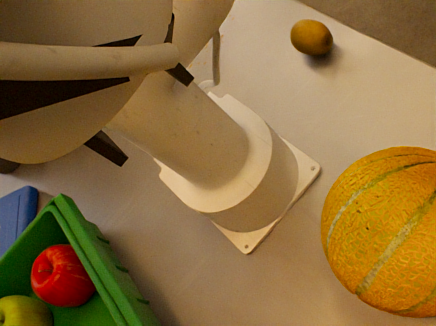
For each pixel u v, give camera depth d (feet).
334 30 2.140
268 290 1.828
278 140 1.847
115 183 2.459
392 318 1.578
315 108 2.034
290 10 2.315
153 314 1.972
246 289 1.875
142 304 1.974
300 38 2.038
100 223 2.404
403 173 1.287
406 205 1.240
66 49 0.363
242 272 1.911
